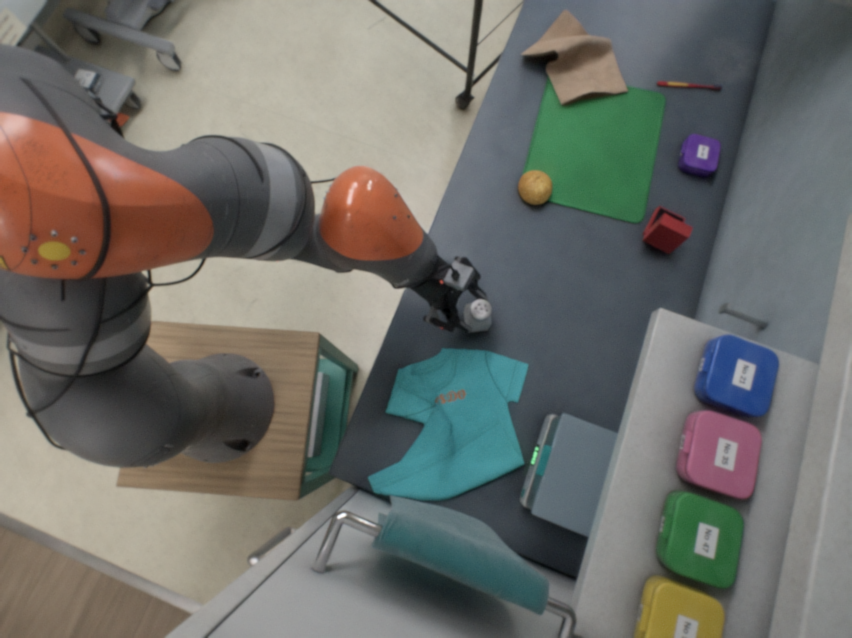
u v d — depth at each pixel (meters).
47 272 0.350
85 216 0.333
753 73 1.064
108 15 1.858
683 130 1.030
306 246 0.673
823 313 0.595
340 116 1.940
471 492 0.853
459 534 0.463
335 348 1.263
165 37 2.041
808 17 0.925
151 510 1.577
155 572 1.532
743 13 1.104
